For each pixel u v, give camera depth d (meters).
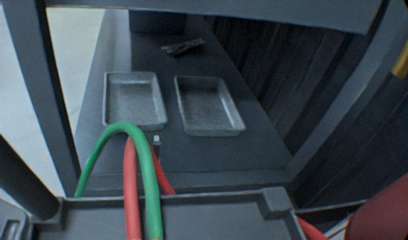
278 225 0.201
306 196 0.672
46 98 0.336
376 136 0.438
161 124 0.633
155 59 0.973
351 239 0.182
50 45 0.308
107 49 1.003
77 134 0.628
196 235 0.190
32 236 0.164
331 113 0.455
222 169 0.584
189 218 0.200
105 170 0.552
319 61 0.624
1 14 1.785
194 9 0.307
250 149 0.642
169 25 1.144
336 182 0.543
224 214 0.206
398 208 0.144
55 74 0.334
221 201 0.211
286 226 0.199
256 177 0.579
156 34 1.166
